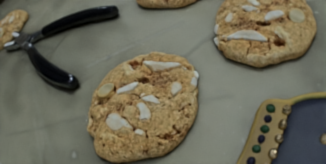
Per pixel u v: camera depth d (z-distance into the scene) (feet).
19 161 0.490
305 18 0.411
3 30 0.778
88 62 0.577
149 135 0.392
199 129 0.406
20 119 0.559
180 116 0.397
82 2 0.741
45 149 0.484
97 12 0.626
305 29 0.401
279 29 0.407
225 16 0.476
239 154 0.362
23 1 0.958
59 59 0.624
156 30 0.559
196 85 0.425
